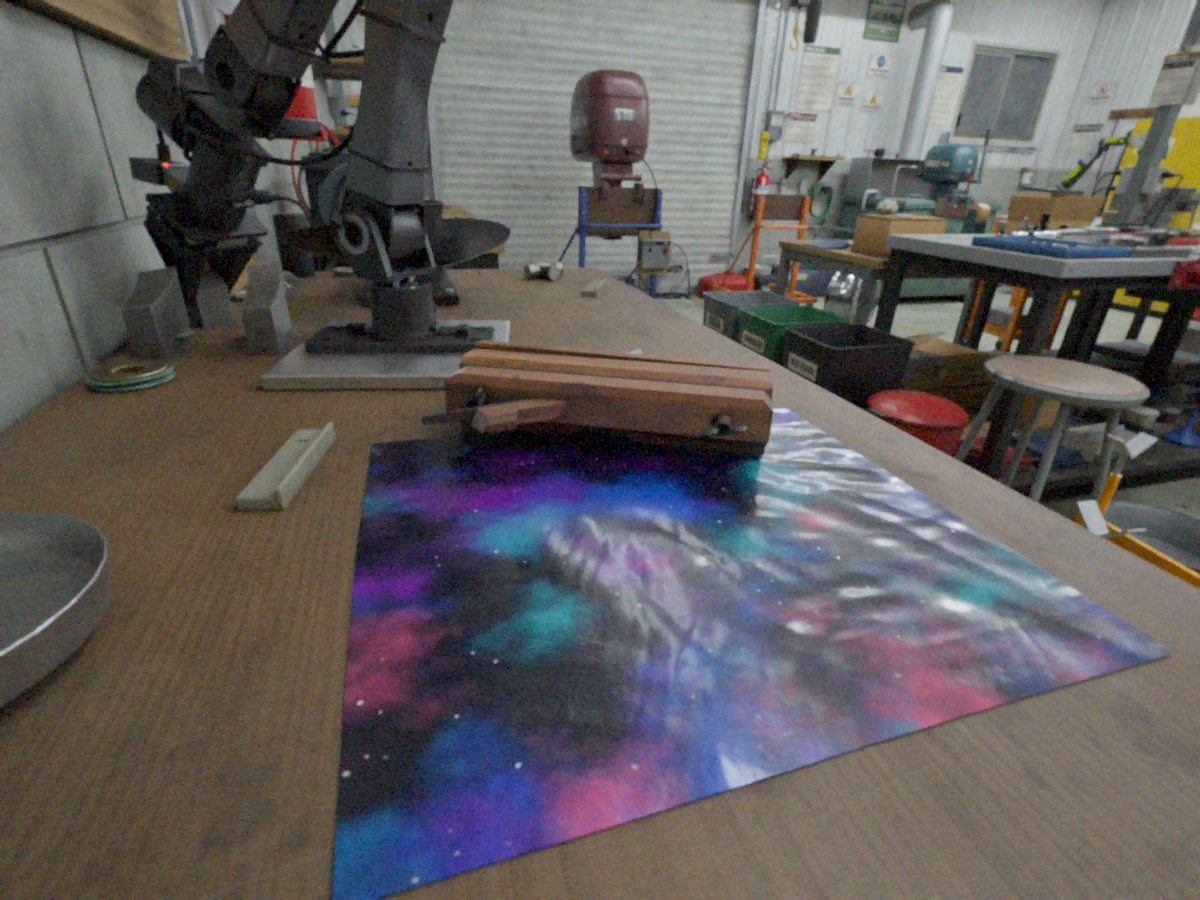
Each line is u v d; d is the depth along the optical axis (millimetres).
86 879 175
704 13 4912
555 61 4729
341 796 200
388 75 510
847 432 500
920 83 5398
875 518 373
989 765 219
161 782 203
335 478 400
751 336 2510
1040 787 212
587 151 4024
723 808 201
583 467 424
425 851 185
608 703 238
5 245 505
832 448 467
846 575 319
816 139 5677
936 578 319
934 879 183
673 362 467
